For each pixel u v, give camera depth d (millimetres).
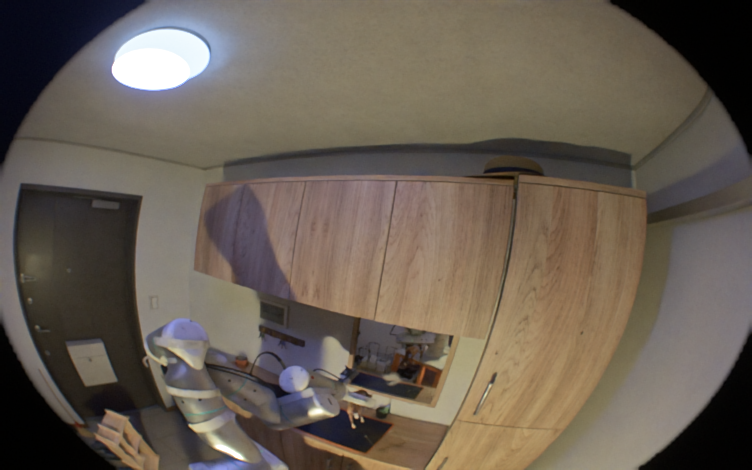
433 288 736
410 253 765
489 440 569
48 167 635
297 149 1255
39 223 716
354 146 1163
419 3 248
